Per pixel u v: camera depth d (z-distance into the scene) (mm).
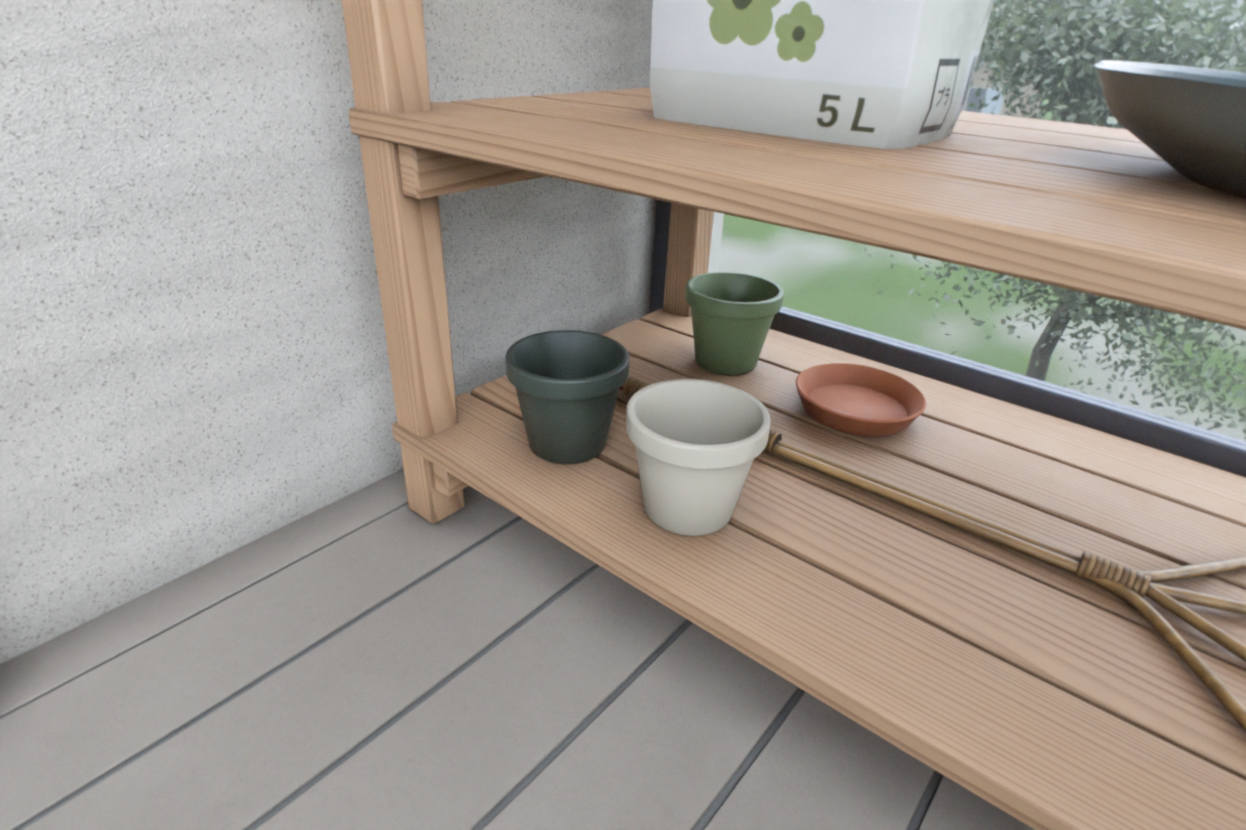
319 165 554
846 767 451
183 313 513
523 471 564
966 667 405
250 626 537
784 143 415
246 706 475
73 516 501
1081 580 473
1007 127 534
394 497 686
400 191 503
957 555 492
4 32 383
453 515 665
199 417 549
